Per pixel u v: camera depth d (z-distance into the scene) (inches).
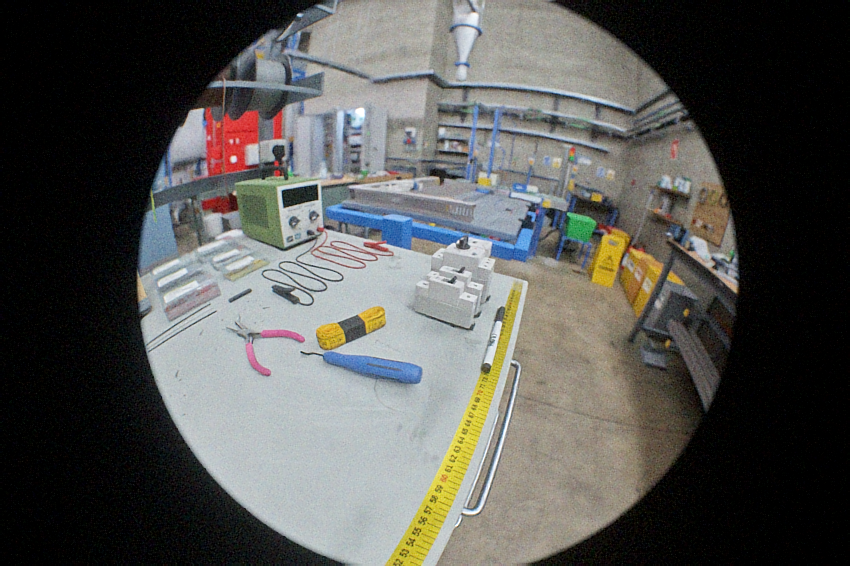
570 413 43.09
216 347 9.18
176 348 8.18
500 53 157.56
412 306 14.67
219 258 15.79
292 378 8.86
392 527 4.64
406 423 7.96
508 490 29.59
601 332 69.08
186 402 6.07
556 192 193.68
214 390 7.16
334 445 6.74
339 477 5.78
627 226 144.57
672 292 58.10
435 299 12.97
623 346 62.90
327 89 201.00
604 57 122.80
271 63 14.17
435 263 15.30
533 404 45.50
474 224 30.12
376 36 158.35
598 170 170.16
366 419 7.88
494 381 10.06
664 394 44.59
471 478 6.26
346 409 8.11
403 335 12.28
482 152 205.52
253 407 7.17
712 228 51.77
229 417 6.42
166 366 7.00
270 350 9.94
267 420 6.89
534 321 72.48
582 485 28.75
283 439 6.44
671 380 48.57
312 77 17.14
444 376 10.15
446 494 5.74
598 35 113.56
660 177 98.55
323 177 80.12
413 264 19.98
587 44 123.10
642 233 118.35
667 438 33.02
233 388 7.59
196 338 9.24
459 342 12.21
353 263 19.12
